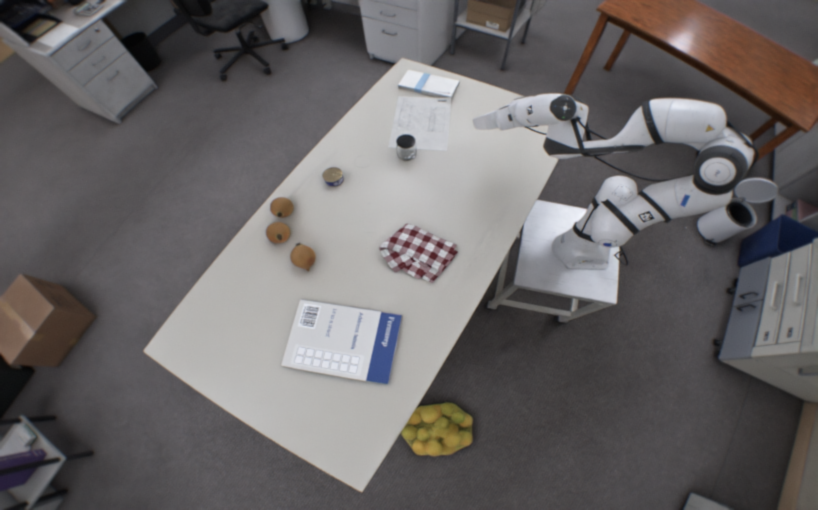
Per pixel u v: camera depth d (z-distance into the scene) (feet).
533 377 5.300
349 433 2.931
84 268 6.237
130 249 6.368
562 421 5.024
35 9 5.961
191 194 6.811
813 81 4.594
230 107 7.740
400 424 2.953
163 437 5.031
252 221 3.777
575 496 4.581
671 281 5.823
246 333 3.298
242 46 7.932
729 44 4.914
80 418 5.121
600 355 5.388
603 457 4.780
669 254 6.024
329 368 3.118
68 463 4.814
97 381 5.379
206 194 6.796
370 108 4.374
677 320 5.549
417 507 4.618
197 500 4.655
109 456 4.886
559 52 8.222
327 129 7.341
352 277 3.495
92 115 7.962
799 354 3.598
